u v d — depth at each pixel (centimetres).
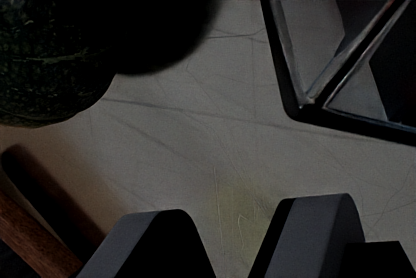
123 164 22.8
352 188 16.8
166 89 19.8
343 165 16.7
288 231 6.1
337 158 16.7
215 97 18.6
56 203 26.8
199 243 7.7
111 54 17.6
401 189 15.9
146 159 21.8
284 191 18.4
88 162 24.1
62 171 25.5
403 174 15.7
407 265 5.7
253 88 17.6
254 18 16.6
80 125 23.4
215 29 17.6
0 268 33.1
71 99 17.8
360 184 16.6
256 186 19.0
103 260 6.7
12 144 27.1
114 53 17.7
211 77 18.4
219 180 19.9
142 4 18.9
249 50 17.1
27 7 15.7
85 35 16.5
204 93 18.8
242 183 19.4
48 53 16.3
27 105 17.3
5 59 16.3
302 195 18.0
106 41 17.1
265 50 16.8
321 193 17.6
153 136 21.1
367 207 16.8
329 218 6.0
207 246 21.6
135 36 19.7
